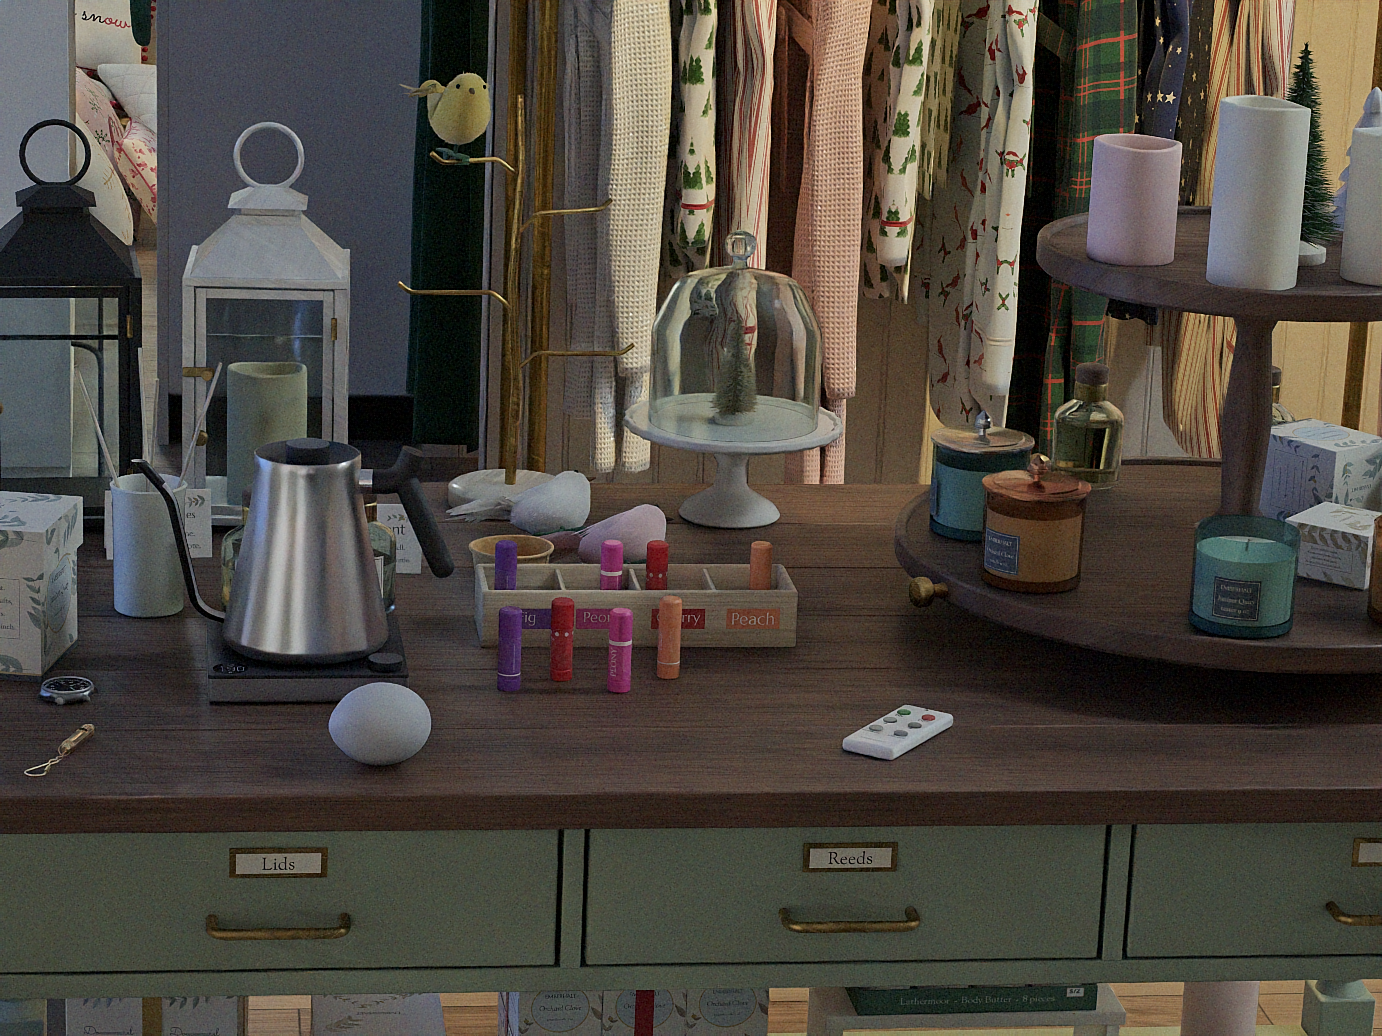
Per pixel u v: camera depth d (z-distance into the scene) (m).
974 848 2.765
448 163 3.322
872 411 5.182
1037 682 2.978
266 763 2.709
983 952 2.790
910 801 2.710
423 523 2.881
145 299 7.920
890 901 2.768
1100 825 2.774
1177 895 2.799
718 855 2.739
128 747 2.731
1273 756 2.818
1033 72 4.750
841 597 3.194
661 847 2.731
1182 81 4.566
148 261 8.321
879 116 4.657
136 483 3.072
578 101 4.884
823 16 4.495
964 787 2.719
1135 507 3.297
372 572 2.885
